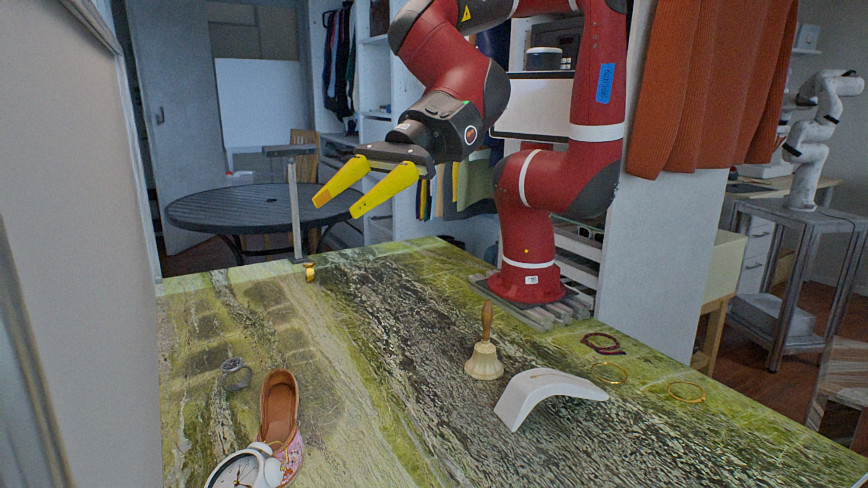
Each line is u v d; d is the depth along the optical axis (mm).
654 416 842
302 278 1436
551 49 1062
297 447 725
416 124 560
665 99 1189
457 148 564
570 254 1688
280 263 1557
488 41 1815
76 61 499
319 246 2446
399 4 2383
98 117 620
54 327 253
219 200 2483
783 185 2879
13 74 253
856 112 3071
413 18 619
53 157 317
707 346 2173
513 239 1188
